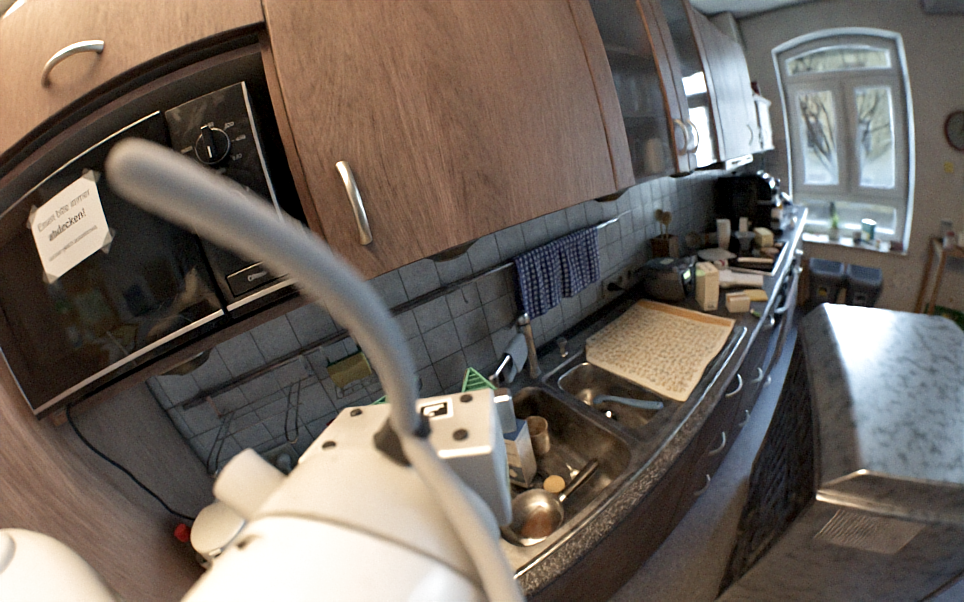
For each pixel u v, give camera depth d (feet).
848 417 1.057
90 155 0.542
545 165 1.660
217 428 1.932
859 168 3.728
